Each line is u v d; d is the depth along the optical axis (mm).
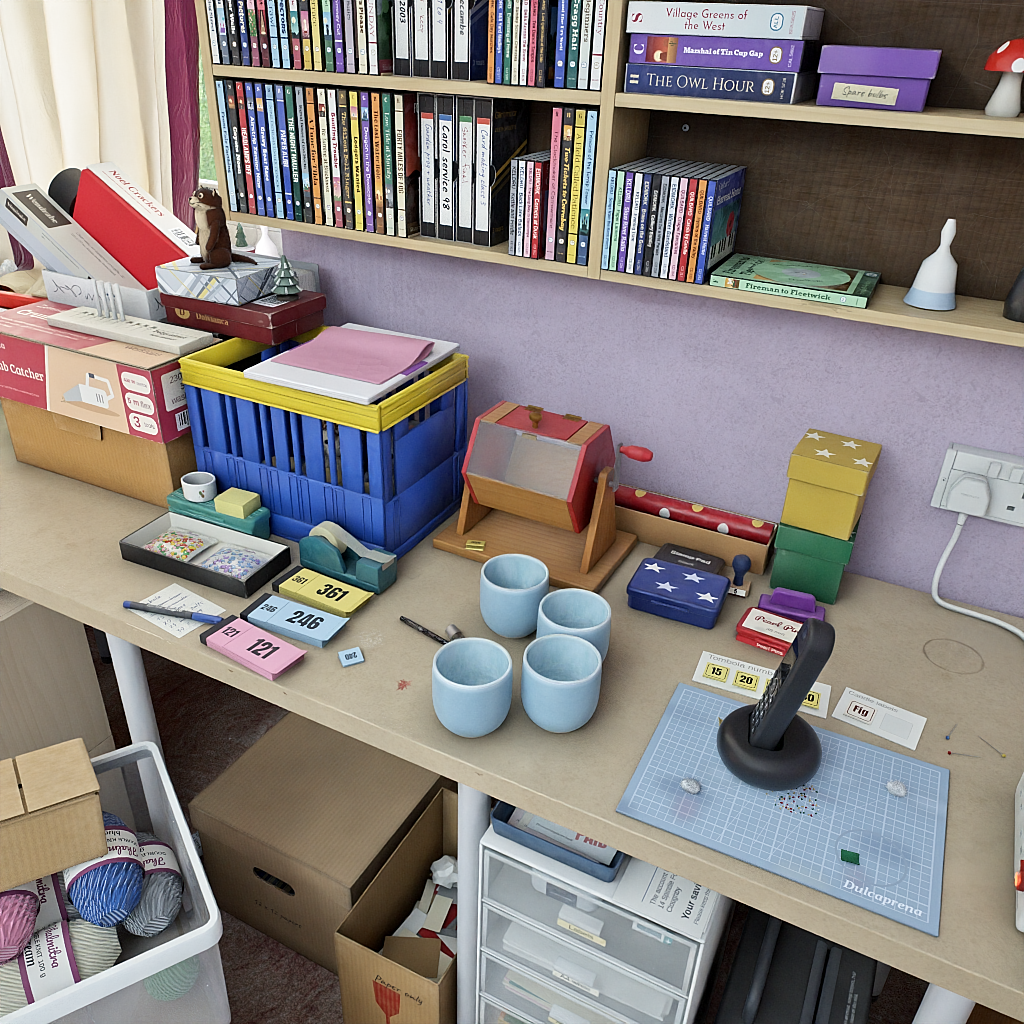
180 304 1350
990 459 1137
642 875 980
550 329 1389
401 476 1212
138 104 1443
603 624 1007
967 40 986
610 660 1082
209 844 1490
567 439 1166
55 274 1445
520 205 1163
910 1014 1454
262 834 1406
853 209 1112
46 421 1409
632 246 1117
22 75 1491
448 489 1350
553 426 1199
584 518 1215
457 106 1179
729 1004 1119
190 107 1408
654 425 1377
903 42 1014
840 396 1226
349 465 1180
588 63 1051
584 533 1317
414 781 1514
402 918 1471
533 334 1406
